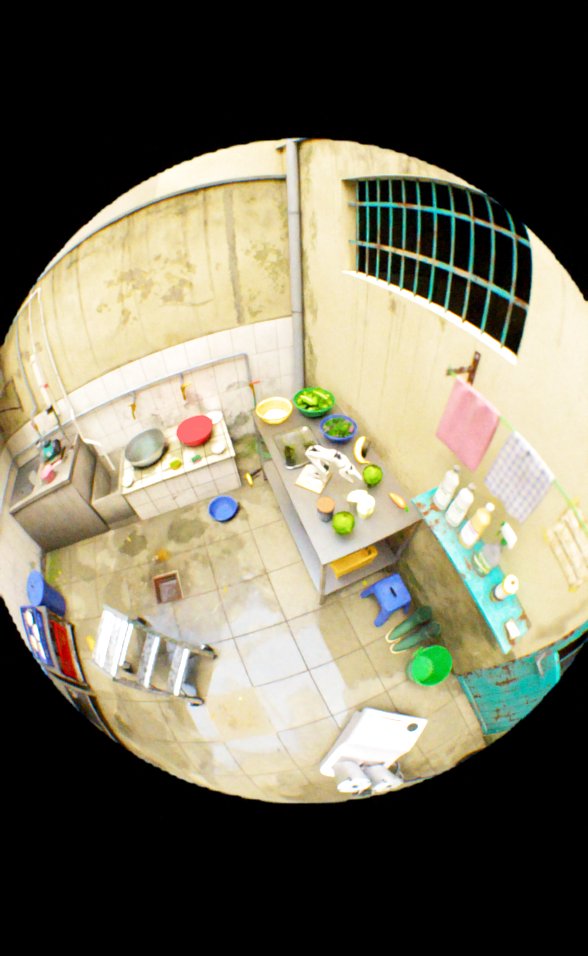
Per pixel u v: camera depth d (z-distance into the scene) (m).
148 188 0.853
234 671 1.582
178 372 2.184
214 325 2.068
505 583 0.813
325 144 0.610
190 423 2.478
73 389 1.779
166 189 1.006
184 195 1.058
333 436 1.805
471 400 0.784
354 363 1.722
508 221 1.113
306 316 2.136
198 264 1.621
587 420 0.451
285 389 2.826
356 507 1.552
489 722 0.917
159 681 1.446
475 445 0.828
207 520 2.394
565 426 0.554
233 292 1.921
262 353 2.443
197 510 2.464
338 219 1.160
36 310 0.985
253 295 2.008
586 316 0.271
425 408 1.243
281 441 1.888
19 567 1.348
